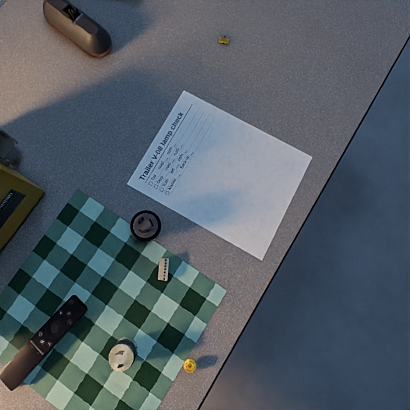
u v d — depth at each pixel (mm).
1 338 562
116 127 646
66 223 604
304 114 652
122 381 547
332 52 682
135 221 542
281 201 613
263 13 702
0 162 541
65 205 611
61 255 591
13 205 540
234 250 594
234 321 568
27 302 574
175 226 603
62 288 578
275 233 601
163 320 567
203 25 696
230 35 691
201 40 688
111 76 670
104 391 543
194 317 568
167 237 599
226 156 632
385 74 671
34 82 667
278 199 614
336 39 688
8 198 516
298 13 702
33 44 686
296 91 662
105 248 594
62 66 675
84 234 599
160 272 579
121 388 545
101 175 625
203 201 613
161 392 543
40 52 682
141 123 648
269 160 630
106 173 625
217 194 616
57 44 686
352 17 700
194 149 635
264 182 621
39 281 582
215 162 629
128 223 604
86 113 652
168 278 583
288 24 696
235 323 567
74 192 618
